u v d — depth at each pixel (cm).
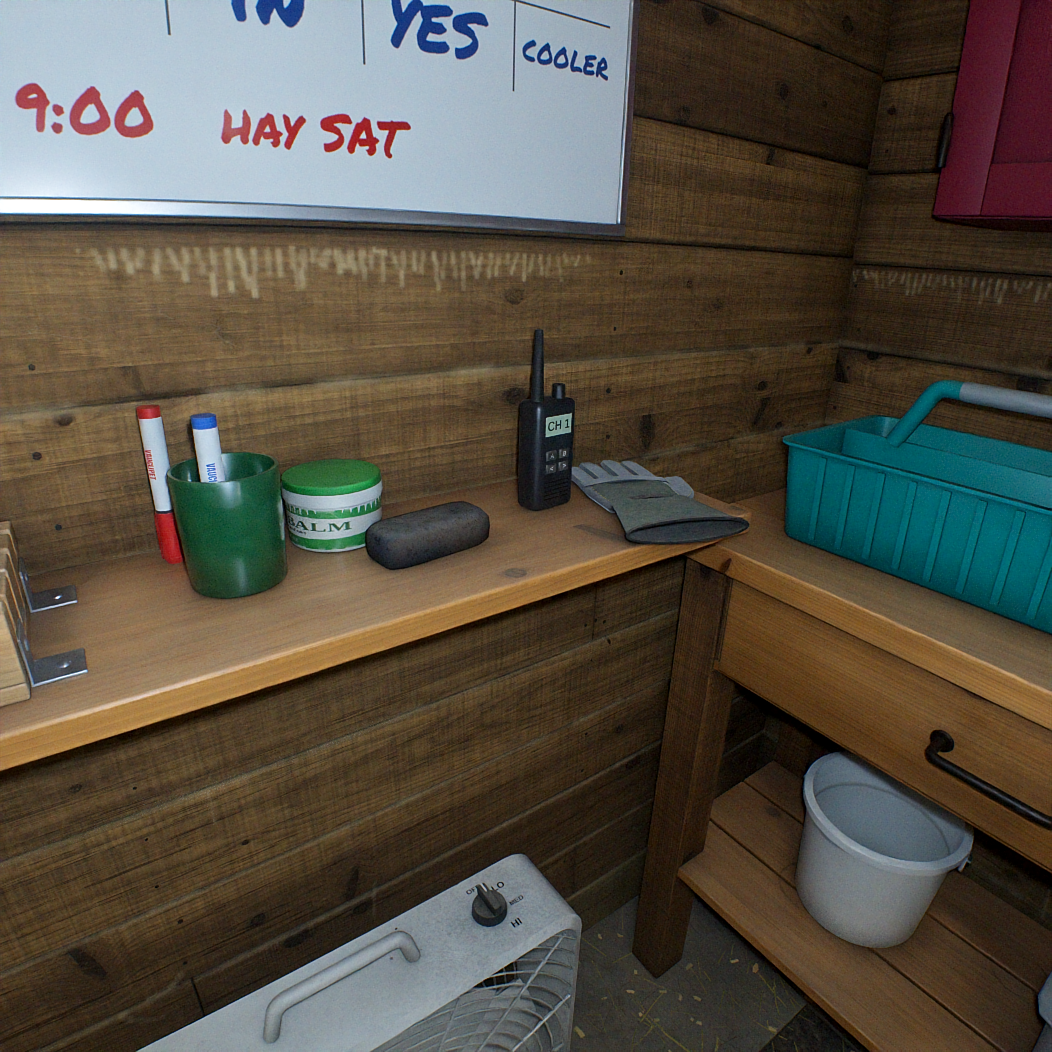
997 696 59.3
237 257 55.1
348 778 80.4
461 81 59.8
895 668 68.9
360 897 88.5
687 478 100.2
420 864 93.9
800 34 84.4
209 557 49.1
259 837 75.4
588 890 123.1
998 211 70.8
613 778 114.9
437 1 56.1
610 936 128.0
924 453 81.7
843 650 73.6
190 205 50.4
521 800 102.0
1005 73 67.0
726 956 124.2
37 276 47.3
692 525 66.5
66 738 37.5
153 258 51.4
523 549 61.2
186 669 42.1
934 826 99.8
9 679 37.3
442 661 83.2
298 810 77.5
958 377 98.5
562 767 105.4
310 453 64.7
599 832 118.2
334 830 82.4
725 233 88.3
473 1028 72.6
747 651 85.1
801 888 102.2
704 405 97.1
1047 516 61.6
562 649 95.9
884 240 102.9
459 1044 72.3
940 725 65.9
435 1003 63.5
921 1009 86.2
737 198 87.5
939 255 96.8
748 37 79.5
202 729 67.0
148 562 56.2
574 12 63.9
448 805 92.6
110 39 44.1
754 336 98.7
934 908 101.1
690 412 95.8
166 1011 75.4
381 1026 60.7
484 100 61.7
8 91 41.7
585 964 122.4
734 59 79.3
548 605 91.2
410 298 65.4
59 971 65.6
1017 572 65.2
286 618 48.5
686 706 98.6
